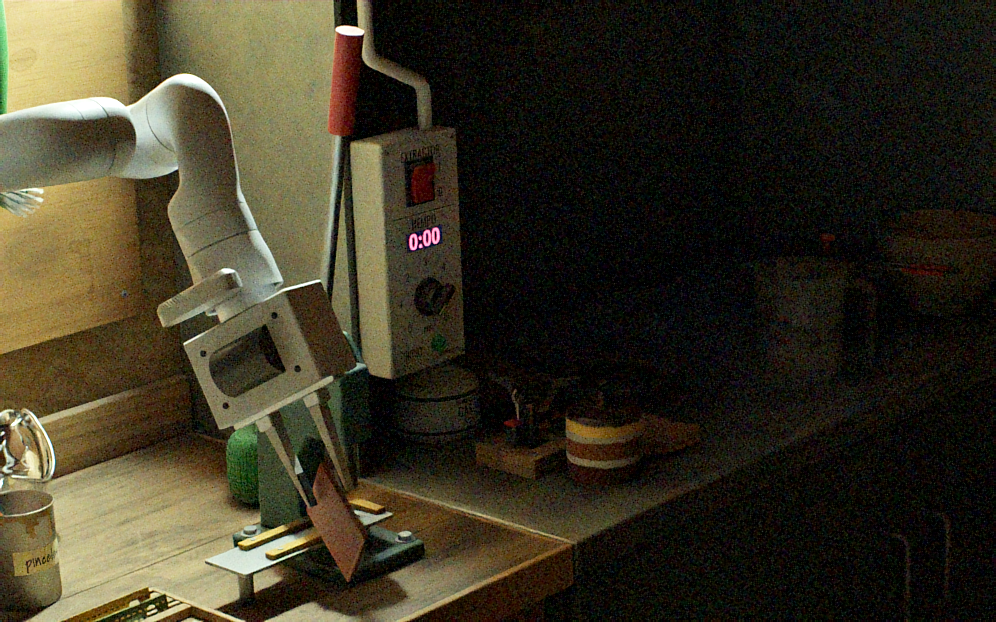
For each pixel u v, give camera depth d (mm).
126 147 1900
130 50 2498
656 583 2377
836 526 2637
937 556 2836
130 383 2575
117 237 2501
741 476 2453
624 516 2314
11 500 2163
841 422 2593
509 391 2486
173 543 2284
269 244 2469
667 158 3270
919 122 3133
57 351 2488
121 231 2504
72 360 2506
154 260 2573
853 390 2695
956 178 3112
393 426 2590
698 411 2639
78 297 2473
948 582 2786
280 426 1974
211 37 2457
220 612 2066
